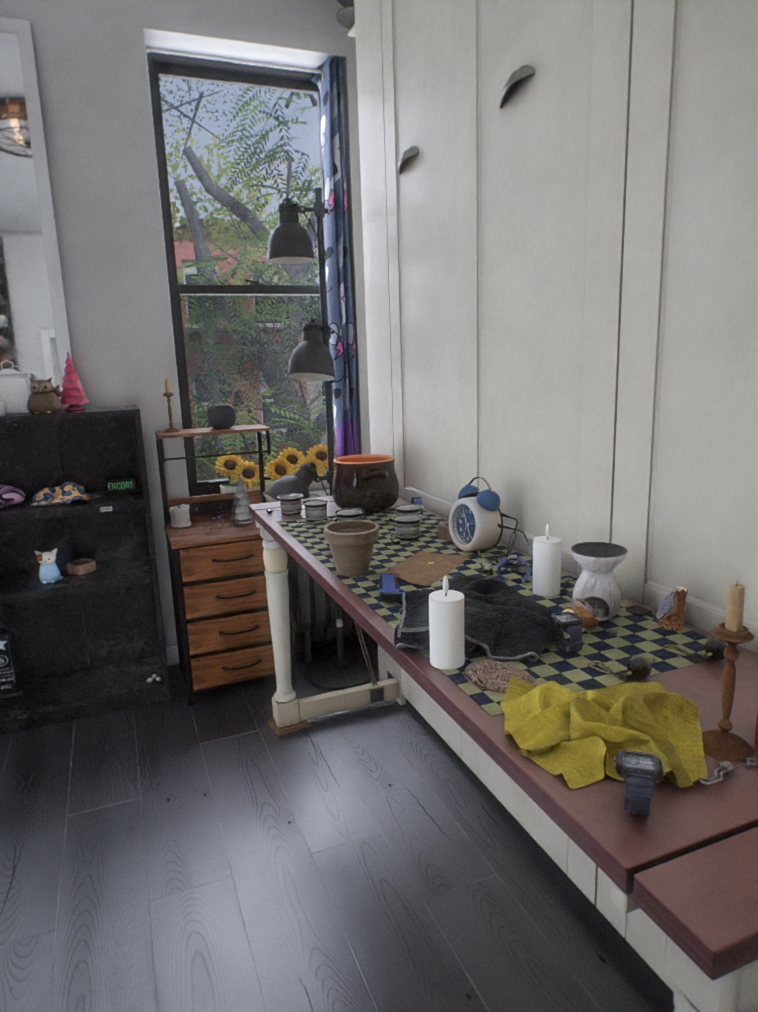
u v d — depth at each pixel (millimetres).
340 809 1825
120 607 2565
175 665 2736
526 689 876
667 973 585
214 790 1925
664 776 696
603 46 1125
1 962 1388
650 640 1026
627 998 1265
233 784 1949
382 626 1117
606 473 1234
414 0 1726
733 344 964
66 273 2349
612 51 1107
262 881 1581
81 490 2276
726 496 1003
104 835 1755
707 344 1005
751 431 952
